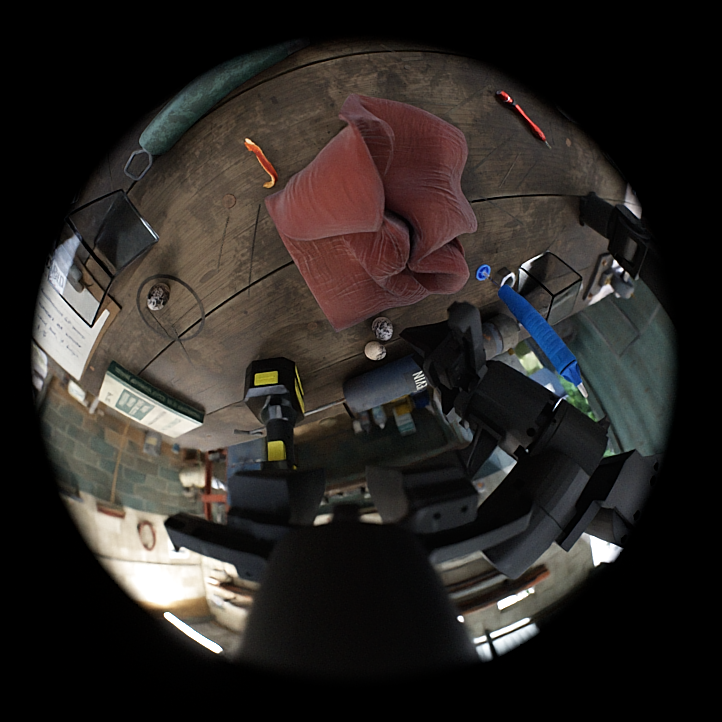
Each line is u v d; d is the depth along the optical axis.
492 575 0.928
